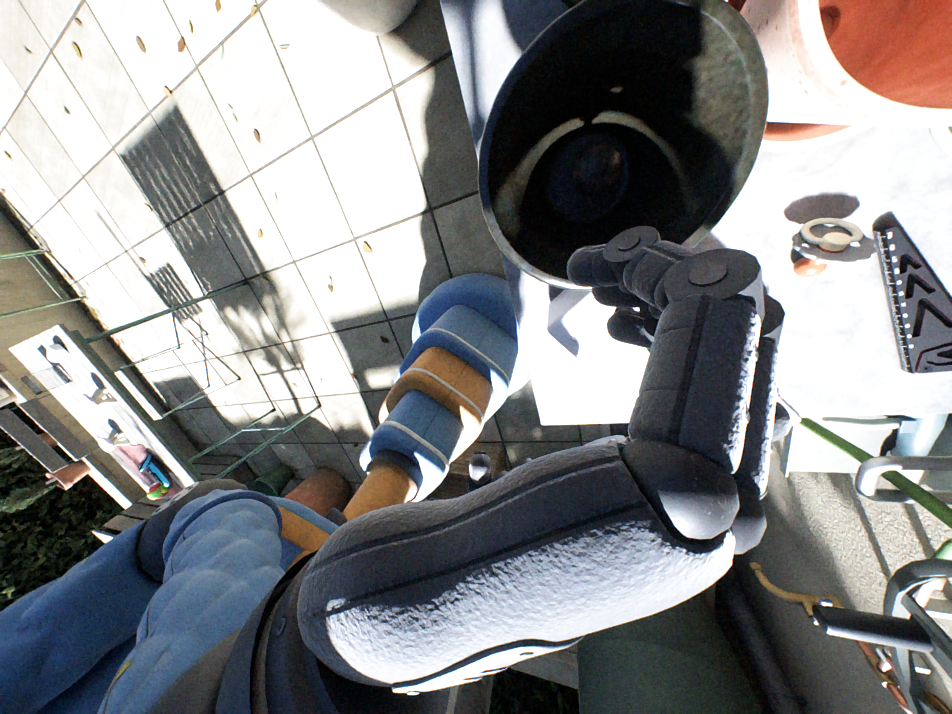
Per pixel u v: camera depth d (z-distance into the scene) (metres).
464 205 1.077
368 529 0.068
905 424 0.429
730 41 0.110
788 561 0.871
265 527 0.224
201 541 0.186
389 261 1.274
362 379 1.660
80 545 2.348
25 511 2.185
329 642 0.061
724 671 0.837
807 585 0.802
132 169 1.490
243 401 2.156
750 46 0.108
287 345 1.727
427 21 0.875
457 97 0.937
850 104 0.109
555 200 0.227
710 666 0.838
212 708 0.072
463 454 1.518
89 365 1.007
